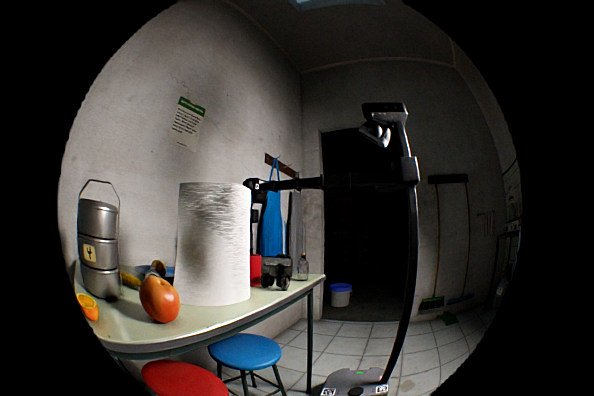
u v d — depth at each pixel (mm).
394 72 1777
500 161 934
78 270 193
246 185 823
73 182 289
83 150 330
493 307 491
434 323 1169
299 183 834
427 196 1545
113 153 518
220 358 499
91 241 188
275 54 1817
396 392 449
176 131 843
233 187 456
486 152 1121
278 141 1781
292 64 2217
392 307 1960
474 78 745
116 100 453
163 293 230
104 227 229
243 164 1337
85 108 231
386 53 1720
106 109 409
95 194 438
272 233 1514
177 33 634
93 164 412
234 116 1254
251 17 1292
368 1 850
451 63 1180
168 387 202
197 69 903
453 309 1164
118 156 547
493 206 1057
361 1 894
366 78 1963
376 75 1899
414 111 1654
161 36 523
